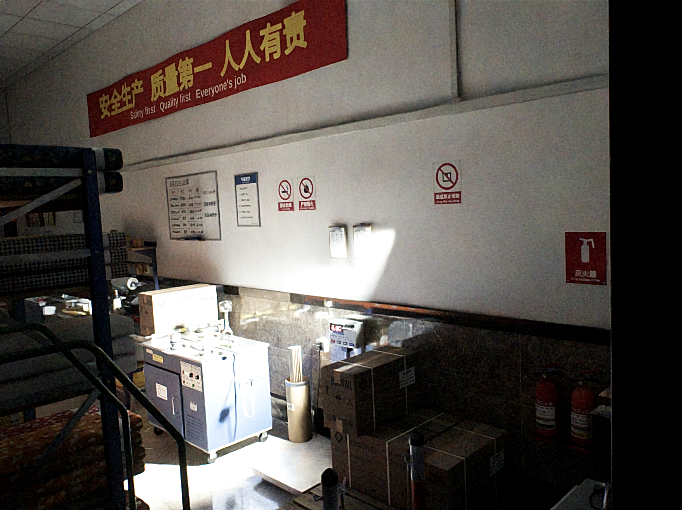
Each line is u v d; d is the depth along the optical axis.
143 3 5.615
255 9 4.385
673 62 0.629
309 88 4.043
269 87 4.358
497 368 3.159
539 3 2.809
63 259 2.132
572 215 2.797
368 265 3.805
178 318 4.658
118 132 6.298
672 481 0.673
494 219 3.103
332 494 1.748
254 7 4.391
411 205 3.498
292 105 4.190
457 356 3.342
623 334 0.696
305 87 4.071
